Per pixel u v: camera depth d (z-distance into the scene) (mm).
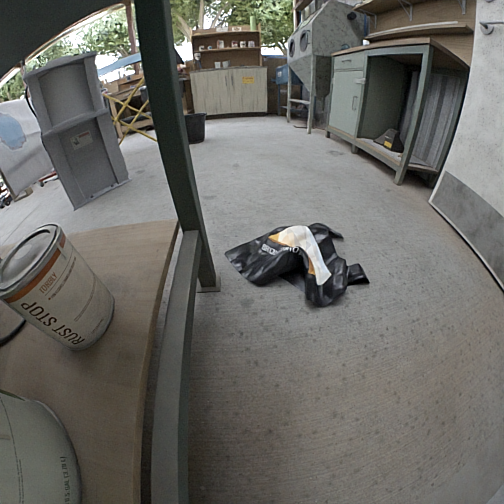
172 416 144
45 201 1146
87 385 143
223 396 307
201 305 462
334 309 429
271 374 335
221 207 782
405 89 898
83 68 597
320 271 514
